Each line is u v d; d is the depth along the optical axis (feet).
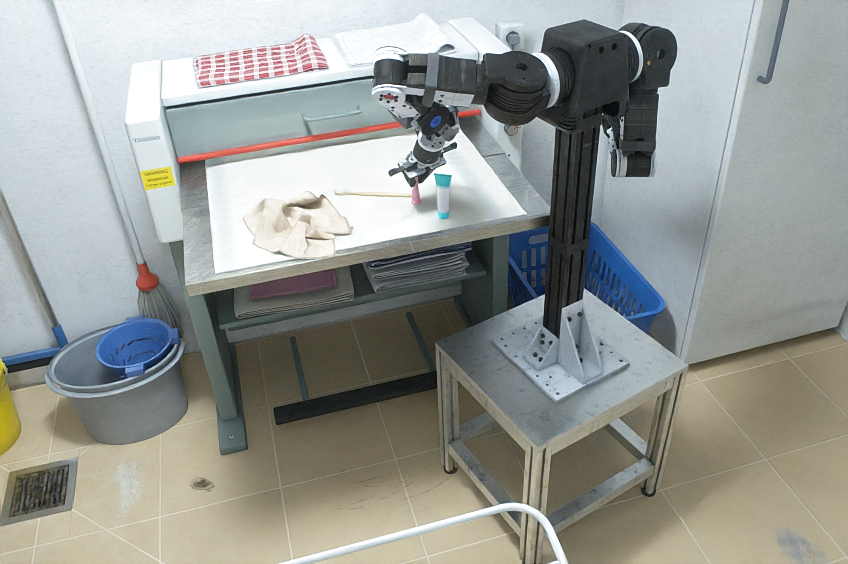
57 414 7.625
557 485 6.635
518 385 5.504
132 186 7.049
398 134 6.337
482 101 4.146
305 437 7.233
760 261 7.022
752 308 7.387
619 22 7.483
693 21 6.264
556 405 5.322
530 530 5.593
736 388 7.498
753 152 6.219
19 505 6.786
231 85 5.755
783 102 6.003
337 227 5.089
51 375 6.811
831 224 7.009
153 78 5.928
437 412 7.427
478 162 5.861
